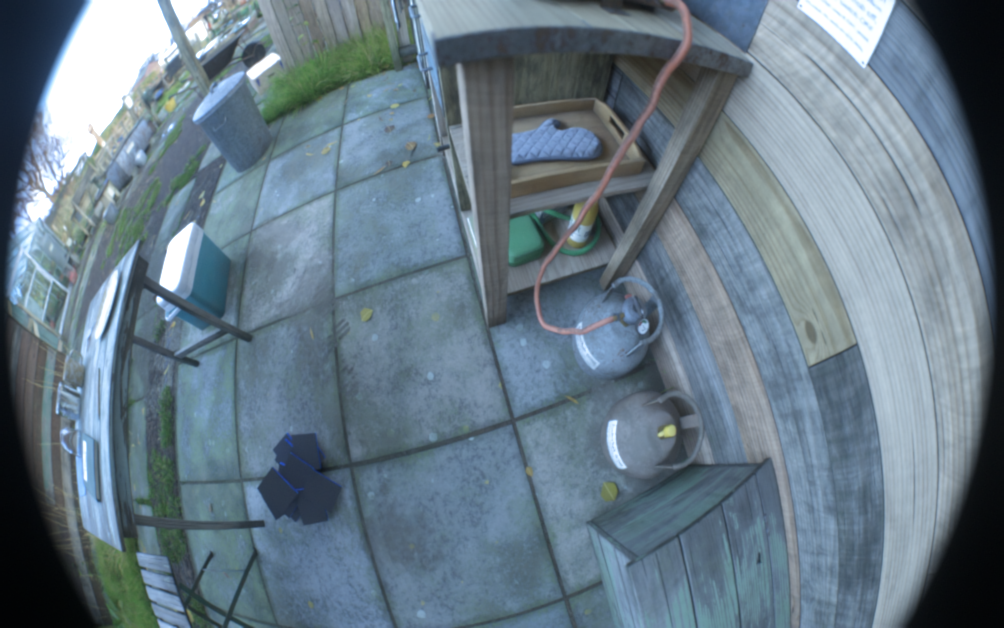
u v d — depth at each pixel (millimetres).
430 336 1044
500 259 695
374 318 1070
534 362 1009
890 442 146
